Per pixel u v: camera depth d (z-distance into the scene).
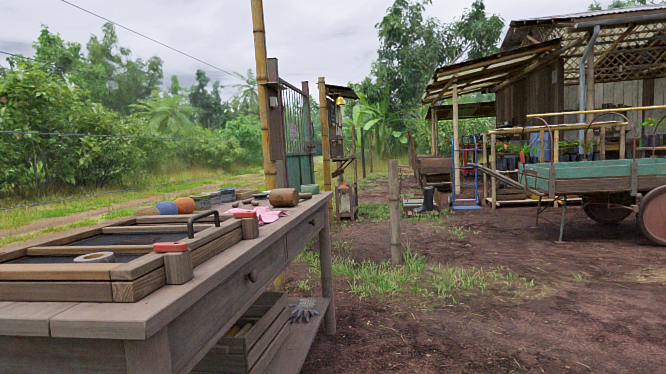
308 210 1.502
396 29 20.895
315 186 1.972
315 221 1.669
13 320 0.567
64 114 12.163
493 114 15.026
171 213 1.411
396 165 3.154
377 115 23.285
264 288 1.110
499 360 1.743
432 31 21.390
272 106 2.719
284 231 1.181
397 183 3.173
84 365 0.624
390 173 3.164
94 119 12.632
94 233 0.991
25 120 11.427
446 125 18.297
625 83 8.329
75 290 0.611
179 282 0.668
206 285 0.698
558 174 3.468
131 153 13.655
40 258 0.796
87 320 0.544
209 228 0.900
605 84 8.396
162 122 41.031
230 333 1.567
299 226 1.519
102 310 0.575
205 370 1.292
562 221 3.608
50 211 8.980
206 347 0.773
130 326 0.532
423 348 1.888
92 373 0.623
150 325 0.540
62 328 0.553
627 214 4.237
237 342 1.250
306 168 4.748
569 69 10.738
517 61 8.352
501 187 5.886
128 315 0.550
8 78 10.275
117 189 12.596
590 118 6.094
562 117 7.159
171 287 0.661
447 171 7.712
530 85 8.615
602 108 8.281
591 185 3.432
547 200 5.570
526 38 8.840
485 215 5.224
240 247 0.922
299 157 4.383
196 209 1.620
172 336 0.660
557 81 7.181
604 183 3.412
